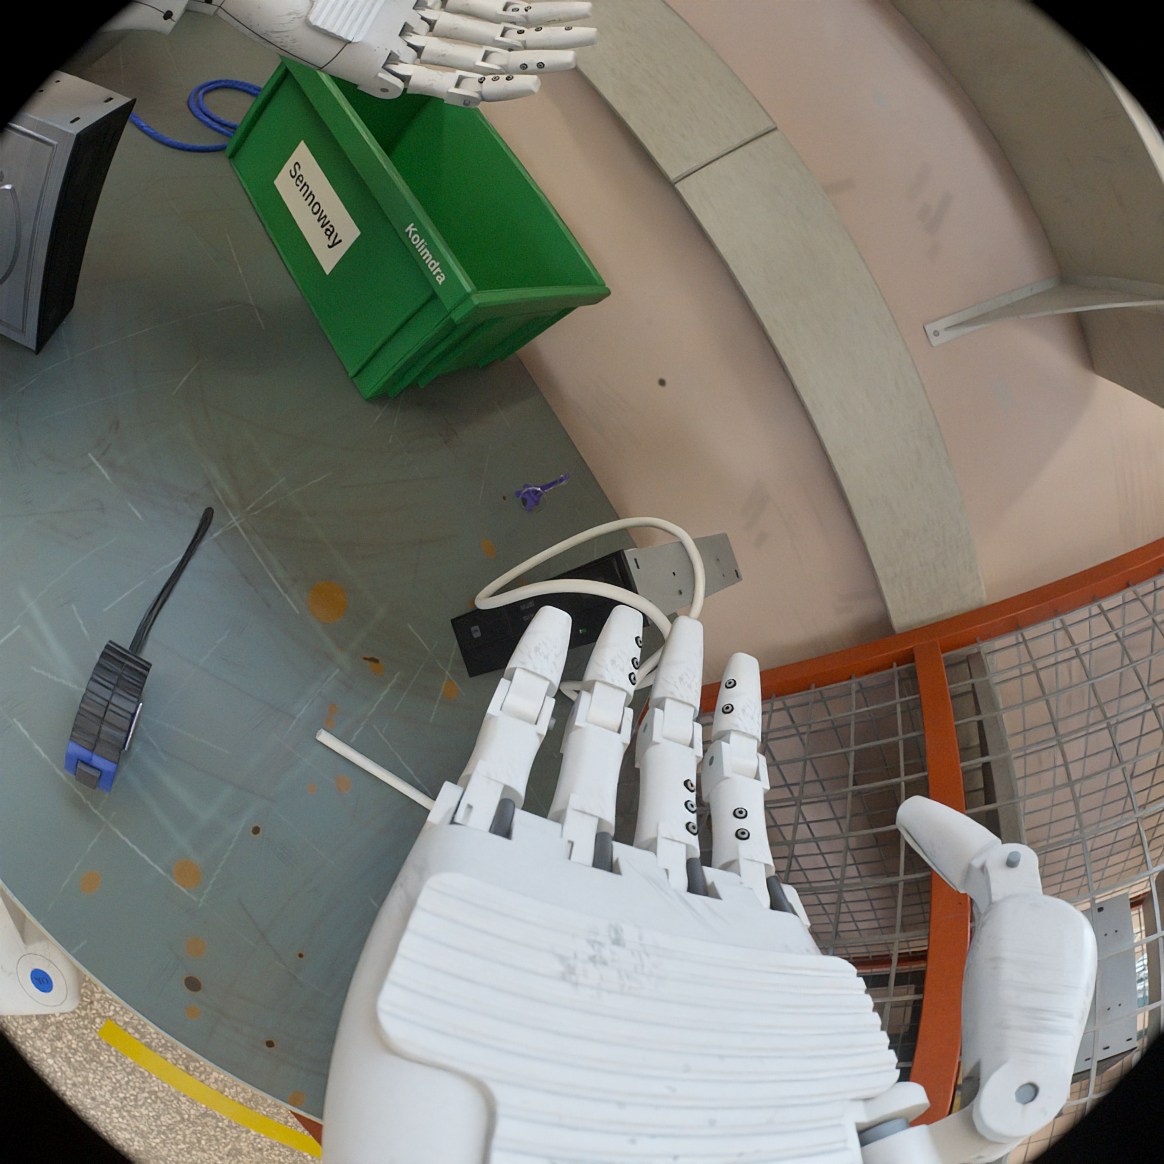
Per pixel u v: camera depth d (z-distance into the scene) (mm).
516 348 472
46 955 217
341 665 283
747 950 63
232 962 169
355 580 307
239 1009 158
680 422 563
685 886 90
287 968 190
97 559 182
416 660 326
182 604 216
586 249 493
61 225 105
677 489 607
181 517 226
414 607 337
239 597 244
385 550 331
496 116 429
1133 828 523
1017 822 282
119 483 198
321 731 255
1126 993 146
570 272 432
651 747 126
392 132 396
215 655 224
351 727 275
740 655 156
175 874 168
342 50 113
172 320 234
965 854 78
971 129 262
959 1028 169
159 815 174
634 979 53
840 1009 53
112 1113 241
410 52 136
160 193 223
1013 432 407
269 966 183
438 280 269
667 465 596
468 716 344
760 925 75
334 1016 194
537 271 442
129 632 189
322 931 214
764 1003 53
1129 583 333
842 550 562
